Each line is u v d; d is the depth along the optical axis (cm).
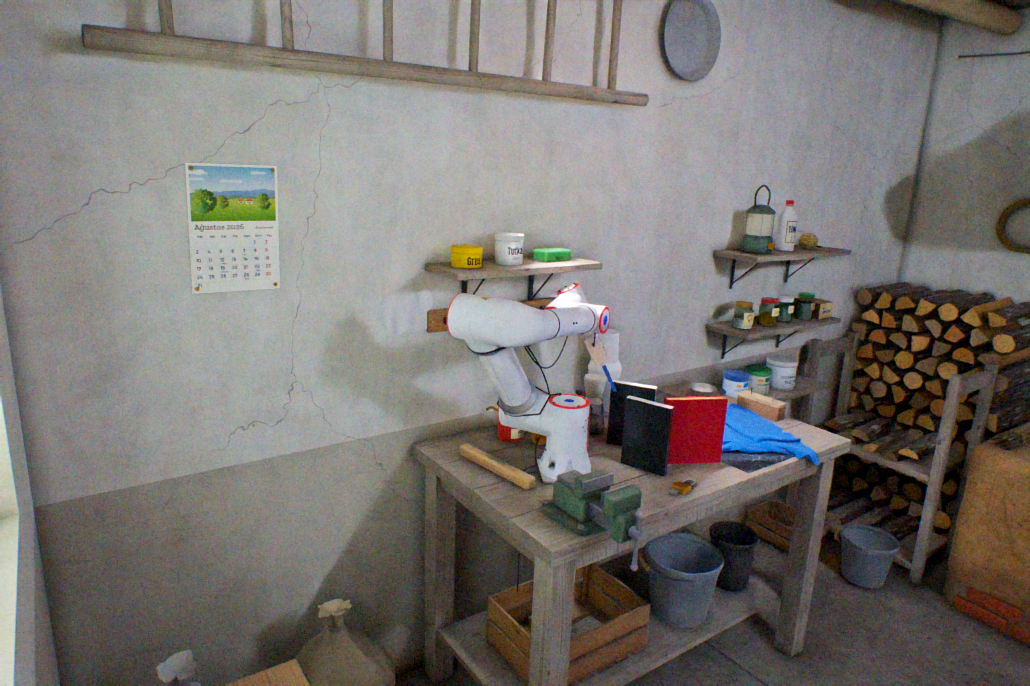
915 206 360.1
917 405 324.3
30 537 137.0
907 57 327.8
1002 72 320.8
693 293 275.8
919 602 280.2
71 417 159.4
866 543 301.7
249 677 146.4
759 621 265.6
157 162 157.8
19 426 147.0
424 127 193.7
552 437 191.4
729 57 257.6
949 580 279.2
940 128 345.7
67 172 148.3
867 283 353.0
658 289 263.5
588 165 230.5
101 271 156.2
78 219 151.4
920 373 323.0
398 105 187.9
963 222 341.9
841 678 236.8
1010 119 320.3
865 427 312.8
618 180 239.6
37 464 157.5
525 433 225.2
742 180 277.7
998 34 320.3
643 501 182.2
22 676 91.0
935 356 318.3
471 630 223.1
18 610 96.9
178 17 153.6
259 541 193.2
